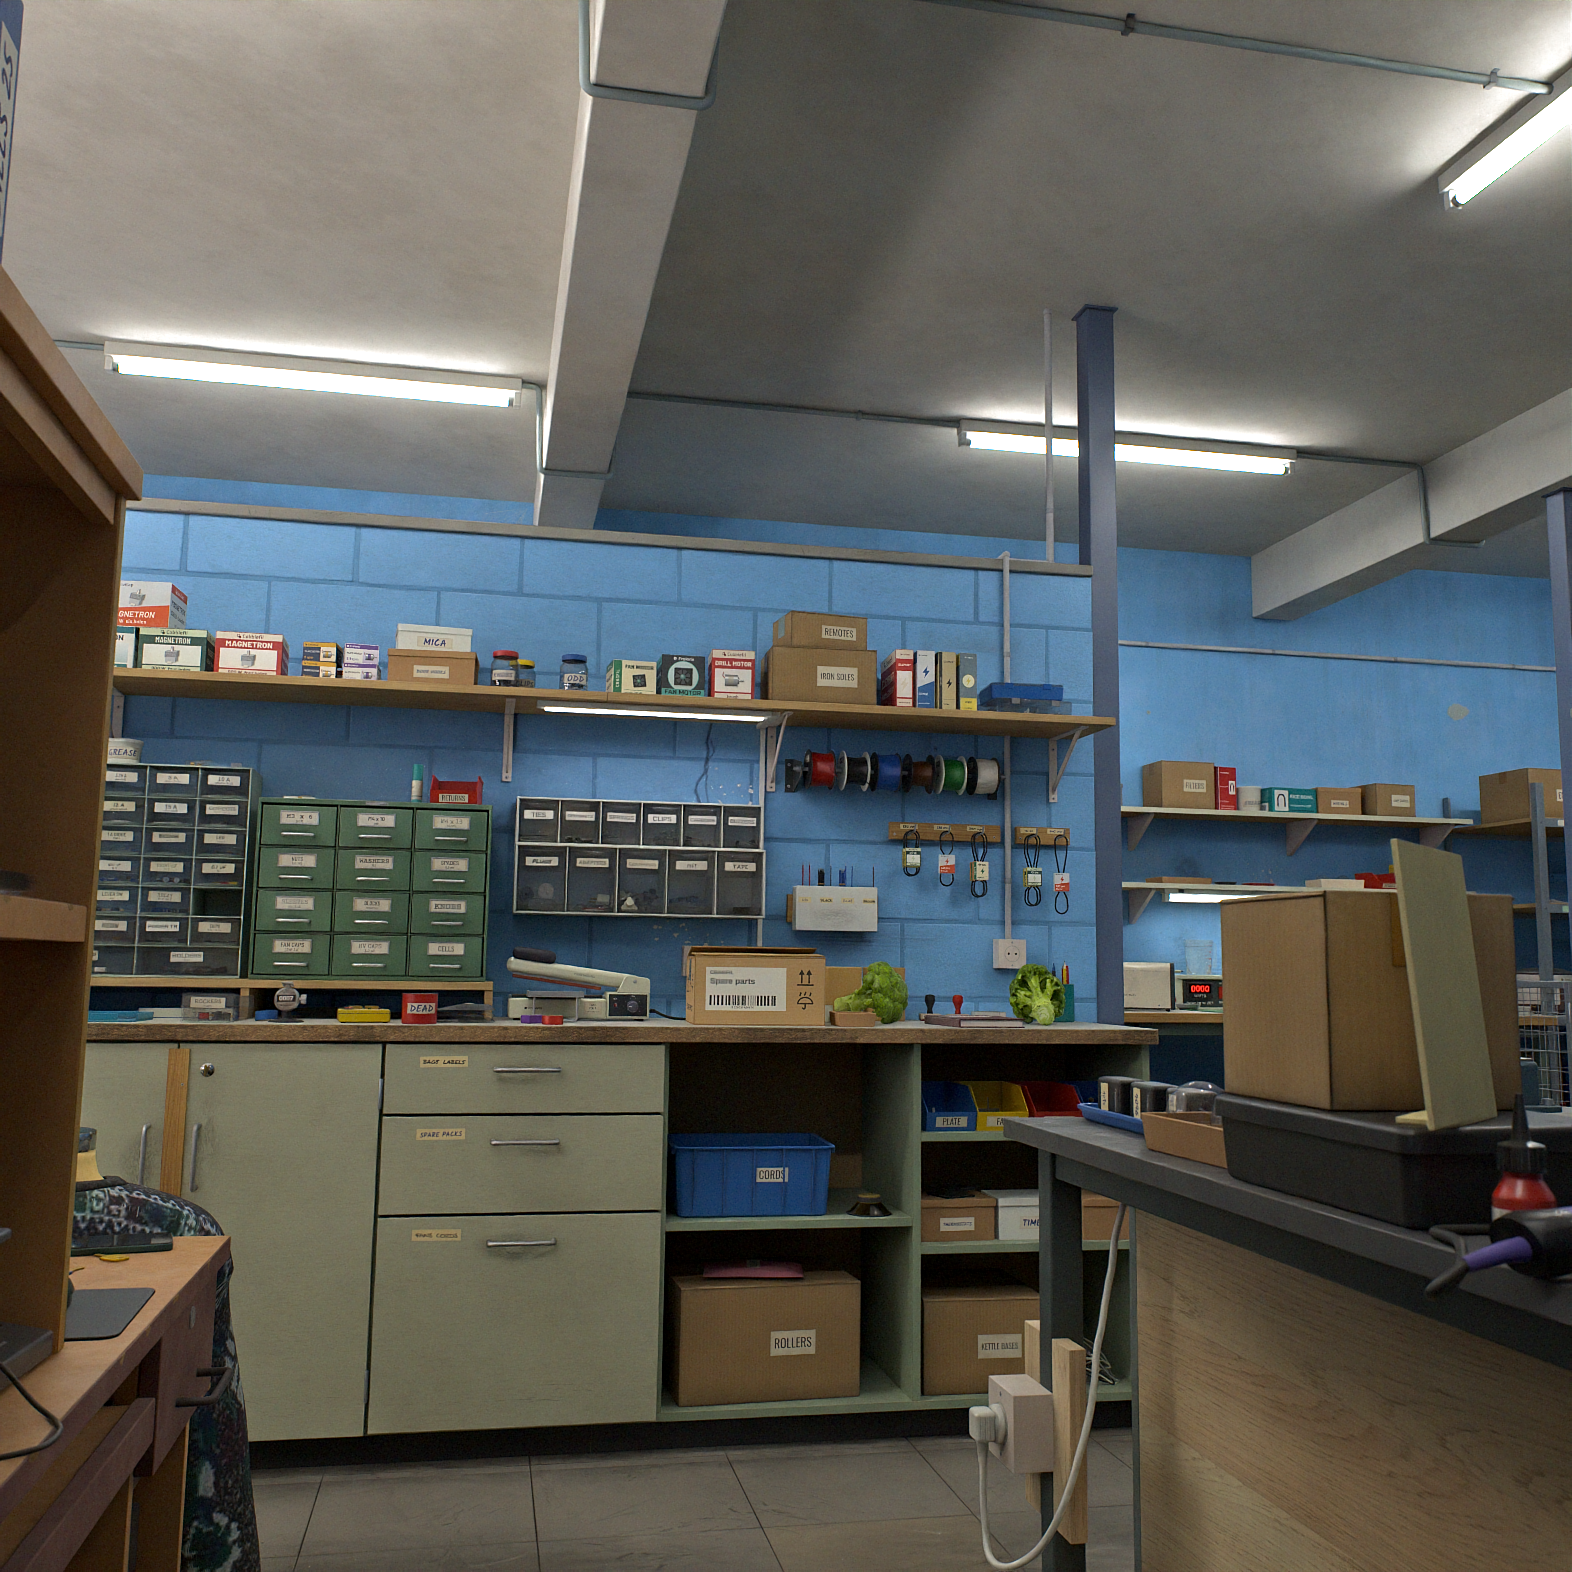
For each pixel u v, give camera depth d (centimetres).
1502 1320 84.5
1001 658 390.6
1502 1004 103.7
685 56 254.4
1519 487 483.0
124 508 126.7
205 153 338.8
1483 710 667.9
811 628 359.6
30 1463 93.3
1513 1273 79.1
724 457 536.2
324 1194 294.6
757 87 310.3
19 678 122.2
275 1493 279.8
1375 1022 101.6
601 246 322.2
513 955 335.3
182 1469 162.1
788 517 606.7
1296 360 444.3
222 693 341.4
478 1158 301.4
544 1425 297.5
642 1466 297.8
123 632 329.0
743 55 299.5
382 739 356.0
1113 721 367.6
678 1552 254.5
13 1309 116.3
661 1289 307.6
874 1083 355.5
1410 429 499.1
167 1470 161.8
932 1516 272.9
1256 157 334.2
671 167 289.9
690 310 416.3
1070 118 319.9
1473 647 671.0
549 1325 300.1
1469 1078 94.7
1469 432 501.0
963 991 377.2
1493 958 104.0
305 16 289.1
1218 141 327.9
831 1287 319.2
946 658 364.5
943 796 382.7
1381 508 558.1
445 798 335.6
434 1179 299.2
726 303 411.6
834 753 365.9
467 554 365.8
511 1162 302.6
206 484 567.6
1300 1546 121.3
